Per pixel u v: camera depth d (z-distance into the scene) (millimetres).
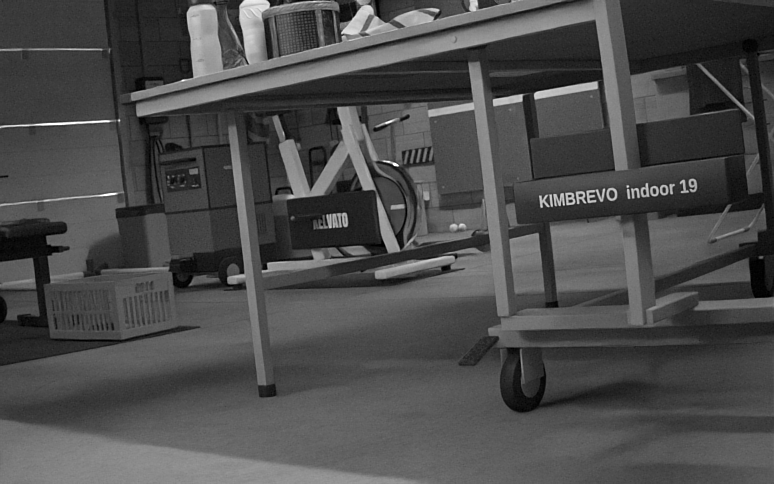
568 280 4268
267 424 2328
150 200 9130
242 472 1929
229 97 2545
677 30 2587
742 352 2304
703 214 6683
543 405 2141
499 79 3482
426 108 8976
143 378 3151
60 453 2229
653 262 4431
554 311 2050
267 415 2425
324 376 2851
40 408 2796
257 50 2976
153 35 9376
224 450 2122
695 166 1615
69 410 2732
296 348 3426
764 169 3005
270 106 3076
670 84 6759
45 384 3201
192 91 2637
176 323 4265
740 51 3110
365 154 5542
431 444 1962
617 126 1745
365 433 2127
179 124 9434
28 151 8360
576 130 7886
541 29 1938
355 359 3067
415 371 2749
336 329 3765
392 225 5359
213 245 6049
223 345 3691
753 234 4899
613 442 1766
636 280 1723
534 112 3542
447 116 8745
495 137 2104
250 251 2674
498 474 1693
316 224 5626
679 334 1857
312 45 2826
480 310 3759
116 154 8893
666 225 6274
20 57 8422
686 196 1627
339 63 2295
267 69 2428
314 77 2348
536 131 3536
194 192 6146
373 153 5504
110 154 8855
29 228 4723
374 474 1806
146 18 9351
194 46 2765
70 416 2647
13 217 8198
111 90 8943
